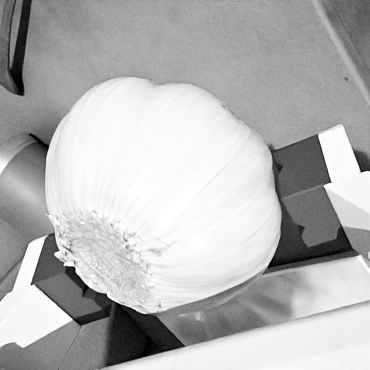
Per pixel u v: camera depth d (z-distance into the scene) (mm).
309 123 317
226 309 481
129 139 85
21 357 108
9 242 538
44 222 413
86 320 119
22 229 427
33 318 110
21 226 424
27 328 109
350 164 89
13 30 387
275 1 277
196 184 81
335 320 60
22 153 423
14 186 413
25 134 444
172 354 69
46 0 352
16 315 107
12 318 106
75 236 92
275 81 309
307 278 397
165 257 82
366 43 326
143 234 82
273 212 88
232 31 300
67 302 114
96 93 91
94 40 355
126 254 85
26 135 443
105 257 94
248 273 91
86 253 96
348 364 55
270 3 279
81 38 360
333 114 305
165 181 82
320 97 302
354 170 87
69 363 556
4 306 109
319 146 96
